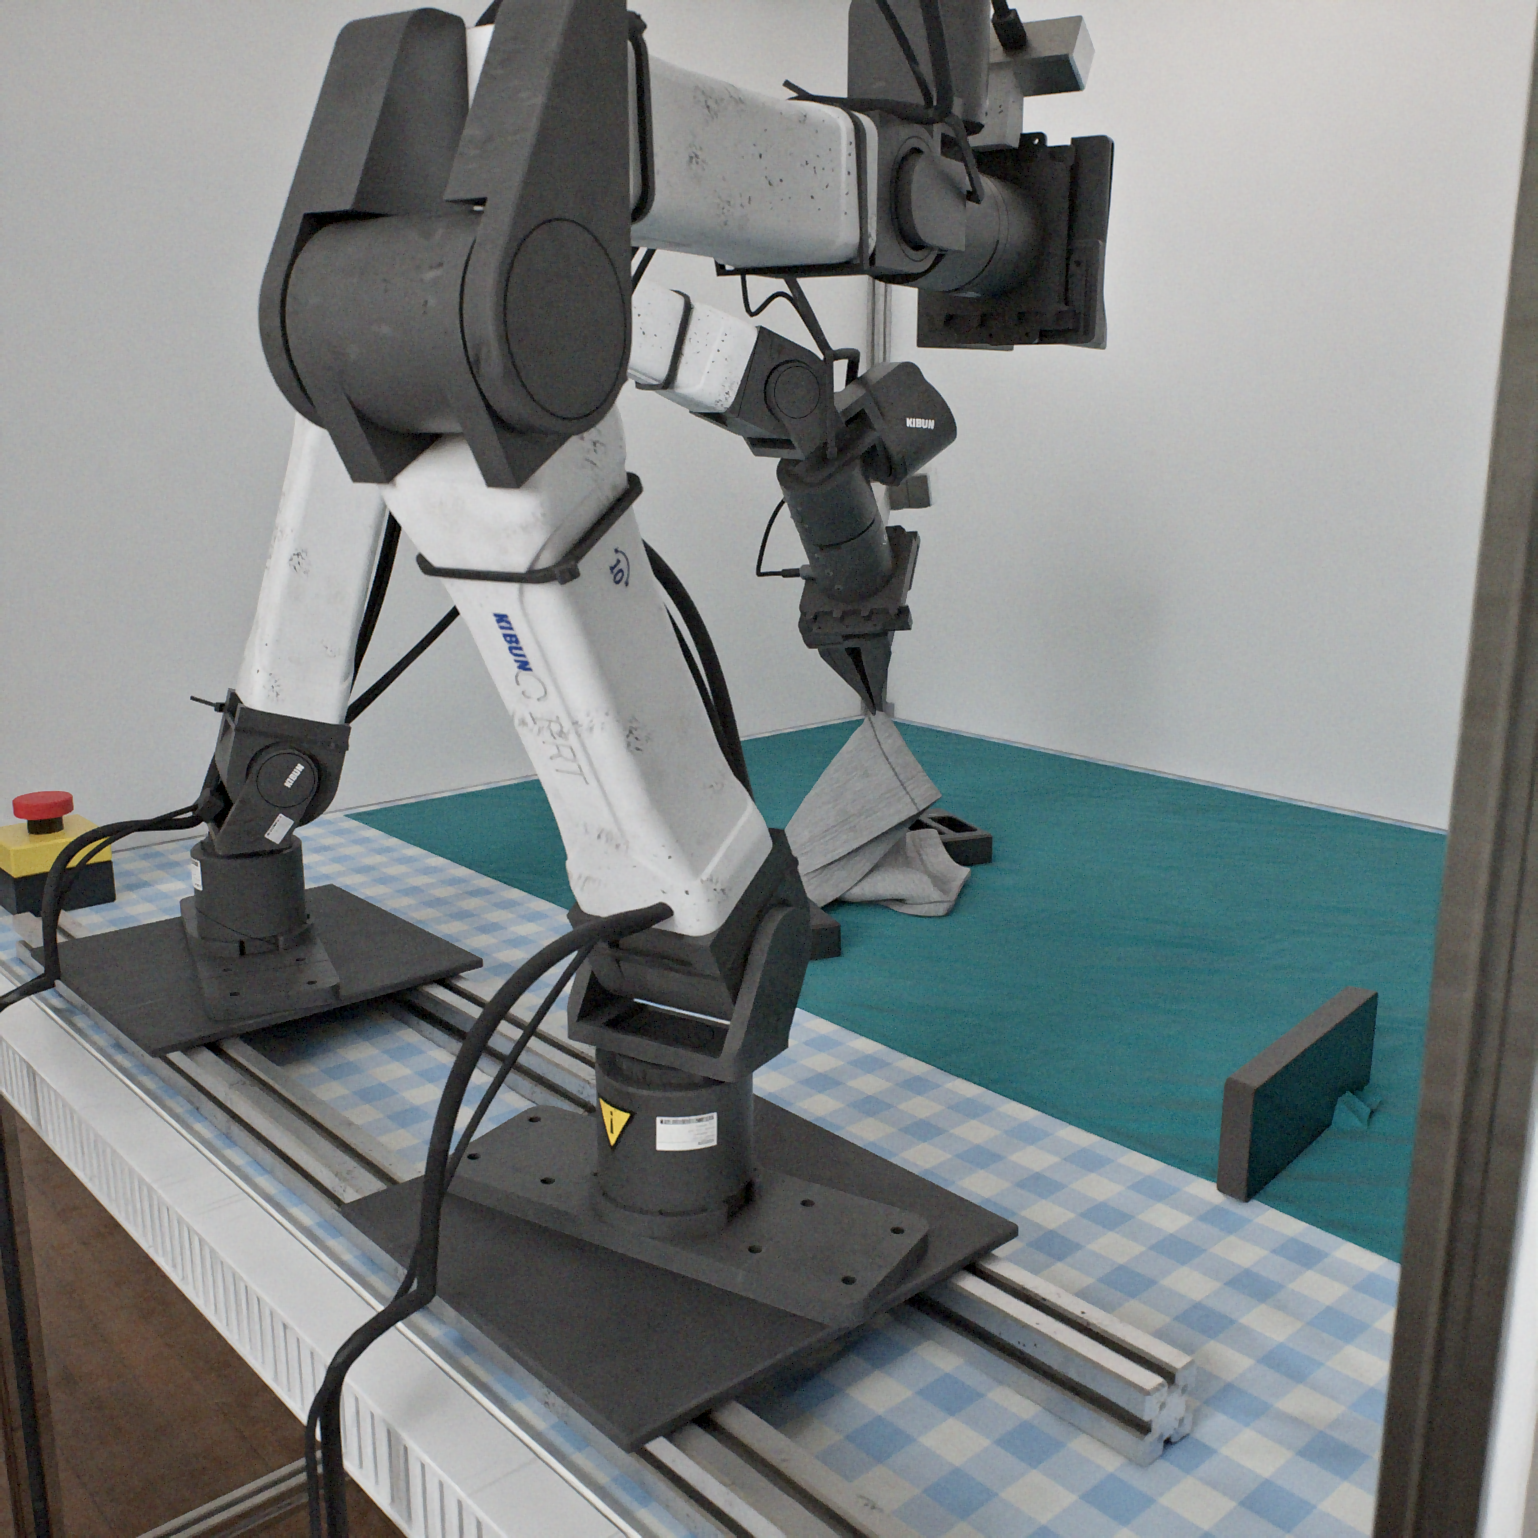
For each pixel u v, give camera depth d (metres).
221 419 1.238
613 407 0.462
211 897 0.868
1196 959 1.002
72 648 1.191
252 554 1.275
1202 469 1.441
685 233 0.511
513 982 0.501
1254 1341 0.592
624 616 0.495
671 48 1.469
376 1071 0.830
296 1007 0.822
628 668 0.501
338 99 0.442
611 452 0.465
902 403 0.992
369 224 0.431
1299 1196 0.700
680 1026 0.604
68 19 1.113
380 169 0.435
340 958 0.898
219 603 1.263
